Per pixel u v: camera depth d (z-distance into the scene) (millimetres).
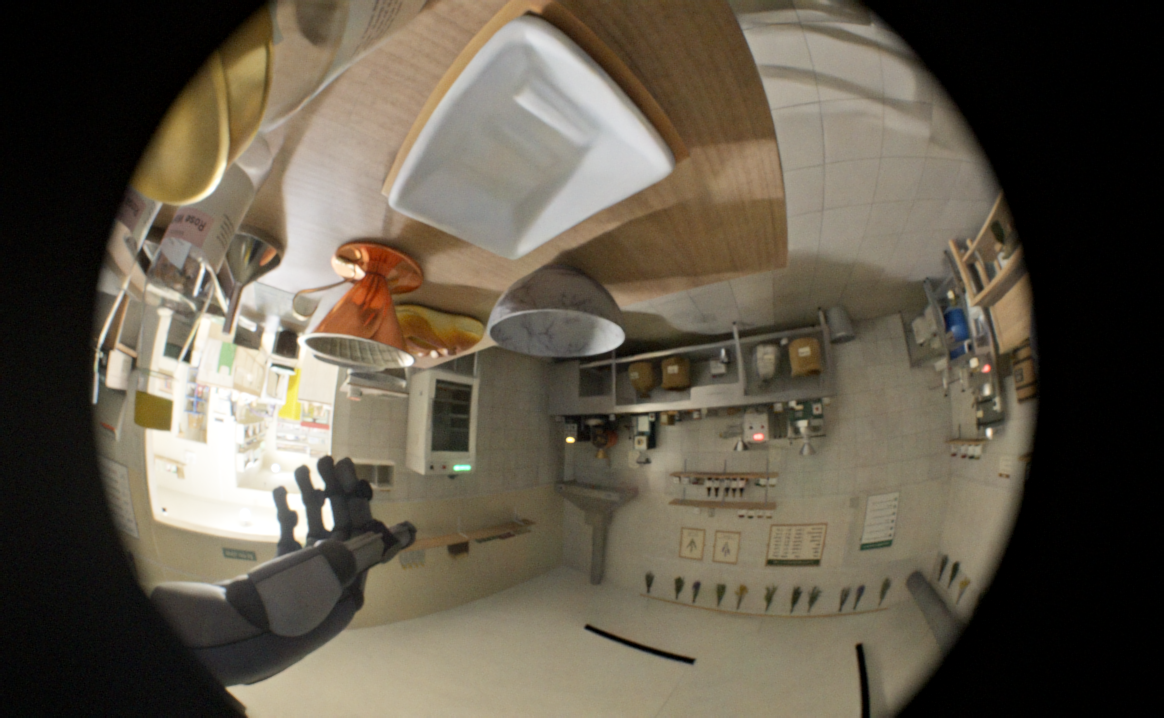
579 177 117
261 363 3311
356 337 177
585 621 2345
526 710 1061
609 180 108
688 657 1504
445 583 2406
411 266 235
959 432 736
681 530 2832
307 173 106
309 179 111
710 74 69
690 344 3148
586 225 196
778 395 2022
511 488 3347
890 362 1584
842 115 366
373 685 911
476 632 2011
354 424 2058
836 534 1679
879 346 1691
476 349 534
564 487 3472
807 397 1809
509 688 1291
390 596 1910
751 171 122
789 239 1159
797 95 401
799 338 2059
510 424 3474
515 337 306
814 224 982
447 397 2708
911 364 1339
